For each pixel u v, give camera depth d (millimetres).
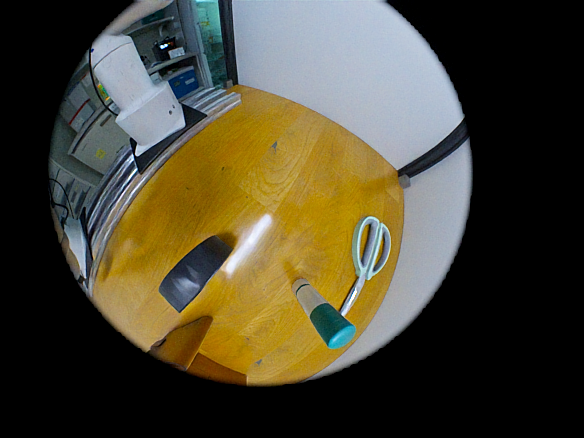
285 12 94
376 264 98
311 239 130
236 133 214
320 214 146
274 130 221
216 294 91
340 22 66
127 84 66
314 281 101
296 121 240
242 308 84
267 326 69
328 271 106
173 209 140
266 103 274
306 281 96
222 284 99
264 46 190
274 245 127
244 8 104
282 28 132
